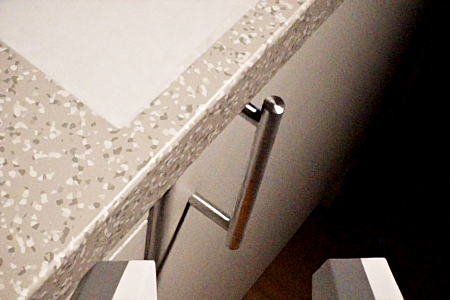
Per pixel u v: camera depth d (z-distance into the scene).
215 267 0.840
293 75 0.644
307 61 0.655
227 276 0.932
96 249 0.350
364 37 0.789
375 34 0.827
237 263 0.936
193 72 0.375
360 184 1.418
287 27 0.396
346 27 0.700
